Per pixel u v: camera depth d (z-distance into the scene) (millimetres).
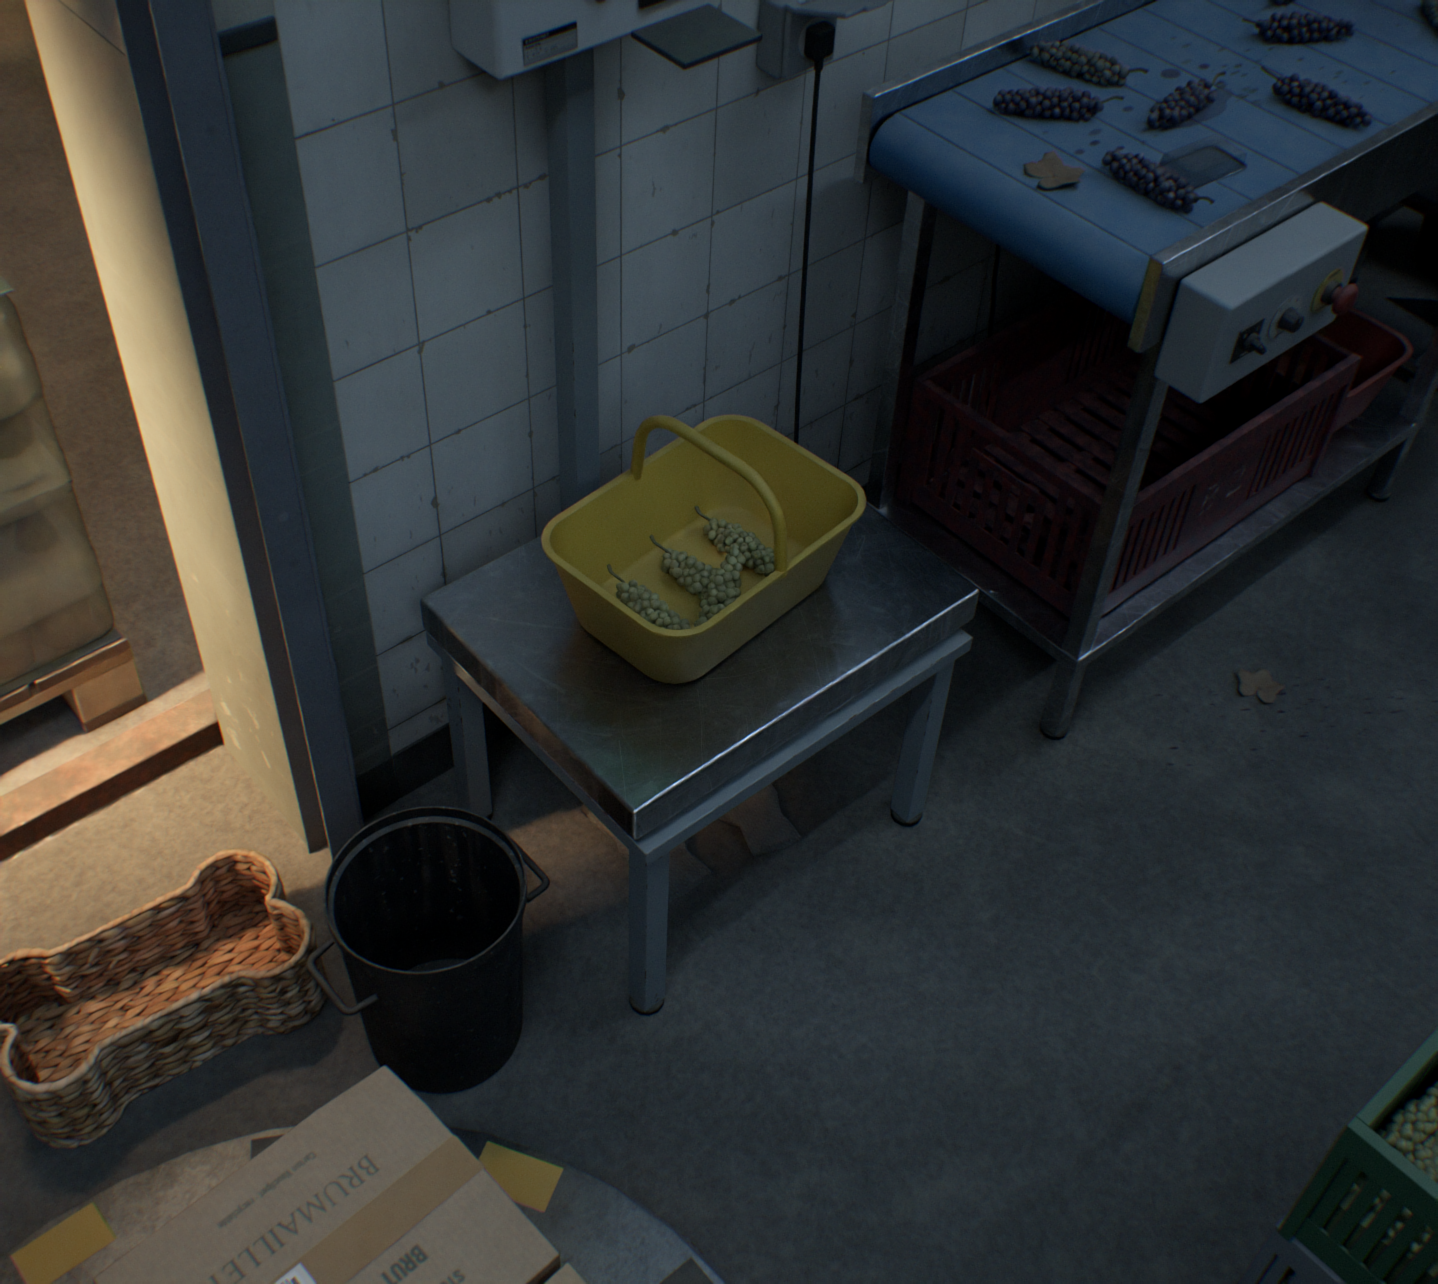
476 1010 1988
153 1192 1935
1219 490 2519
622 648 2000
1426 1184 1566
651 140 2016
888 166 2135
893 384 2478
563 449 2188
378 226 1812
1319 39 2320
